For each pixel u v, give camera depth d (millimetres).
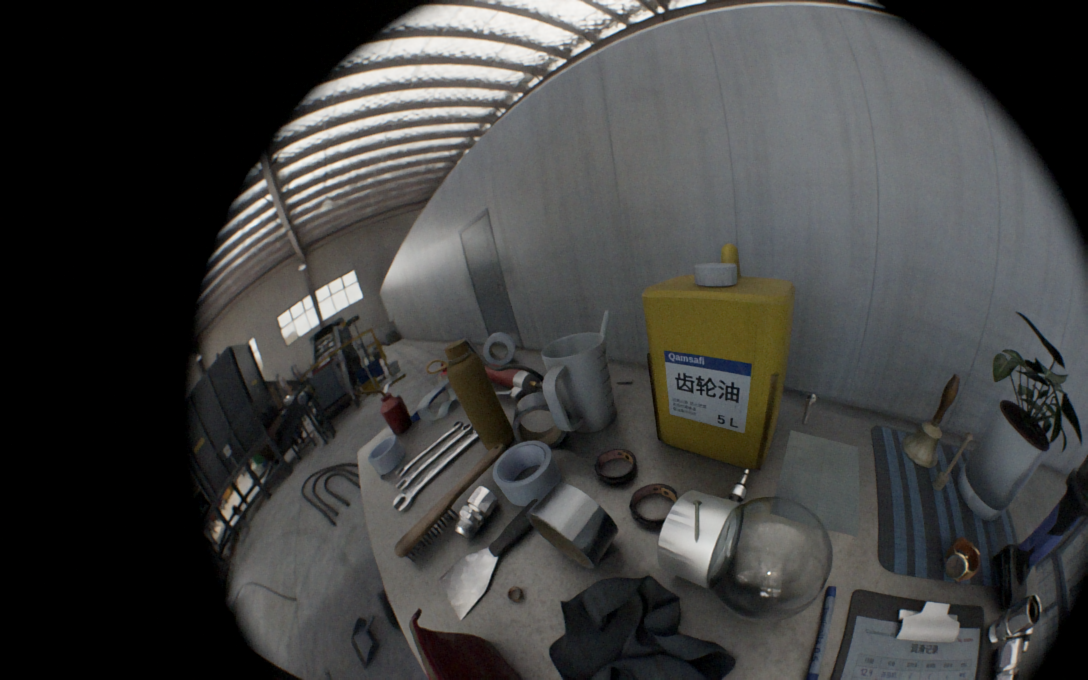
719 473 377
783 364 280
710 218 1553
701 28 505
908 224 862
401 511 344
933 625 116
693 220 1618
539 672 174
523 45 2026
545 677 170
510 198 2217
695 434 388
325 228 4755
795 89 675
